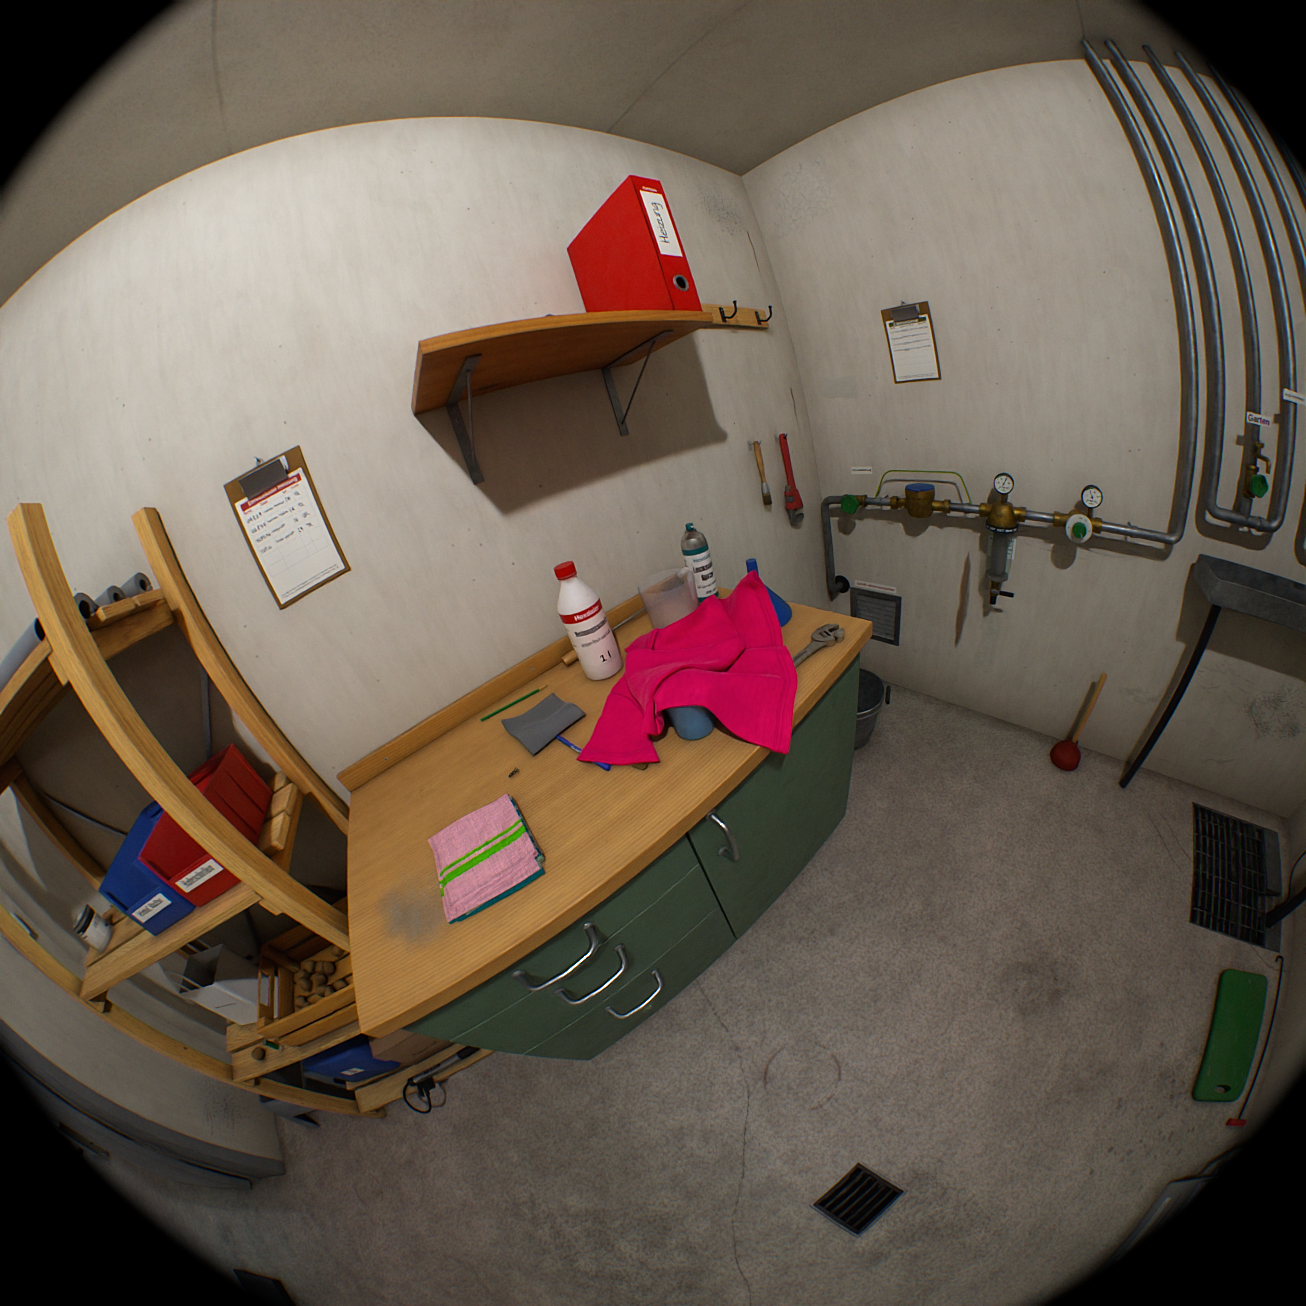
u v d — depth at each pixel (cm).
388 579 62.1
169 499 30.7
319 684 56.3
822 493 144.7
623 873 39.6
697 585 91.4
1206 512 33.7
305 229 29.5
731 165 75.5
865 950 71.9
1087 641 78.9
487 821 48.1
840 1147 28.2
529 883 39.2
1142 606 59.2
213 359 29.0
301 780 51.3
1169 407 33.4
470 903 36.3
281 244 28.0
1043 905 56.6
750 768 50.7
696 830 51.2
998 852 77.4
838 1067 46.8
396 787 60.4
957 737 120.5
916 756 121.7
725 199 82.4
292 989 37.5
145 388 21.0
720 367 99.2
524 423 71.3
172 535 32.5
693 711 51.9
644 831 43.4
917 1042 44.7
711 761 51.0
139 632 23.4
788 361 117.3
